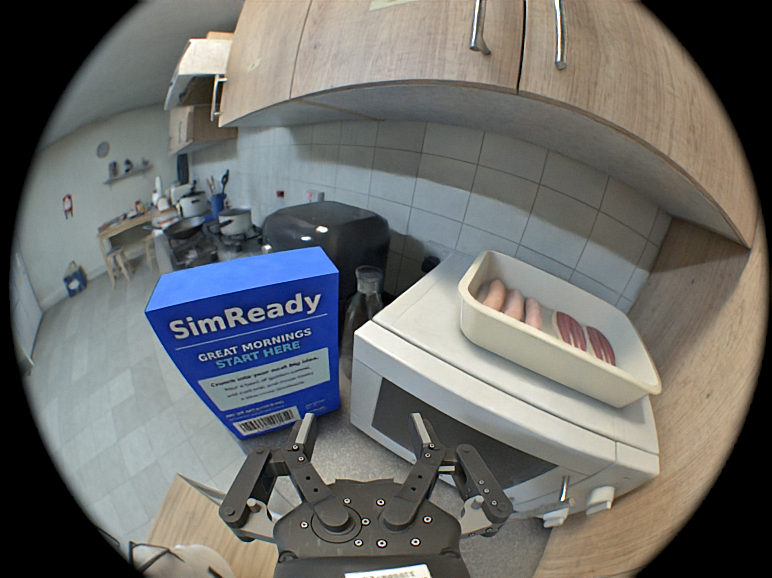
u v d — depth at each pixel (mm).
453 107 285
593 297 280
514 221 461
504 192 448
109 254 1325
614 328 257
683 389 99
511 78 145
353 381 284
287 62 273
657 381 119
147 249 1818
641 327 270
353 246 405
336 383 344
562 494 124
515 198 439
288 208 460
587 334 263
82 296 1072
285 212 431
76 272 983
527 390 189
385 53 195
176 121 993
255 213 1117
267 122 569
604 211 325
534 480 172
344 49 215
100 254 1481
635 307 314
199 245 858
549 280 316
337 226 392
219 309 176
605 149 177
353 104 362
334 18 188
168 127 1764
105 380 679
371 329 243
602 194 314
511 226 470
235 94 400
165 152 1953
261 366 240
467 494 85
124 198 1630
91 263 1337
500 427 172
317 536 50
